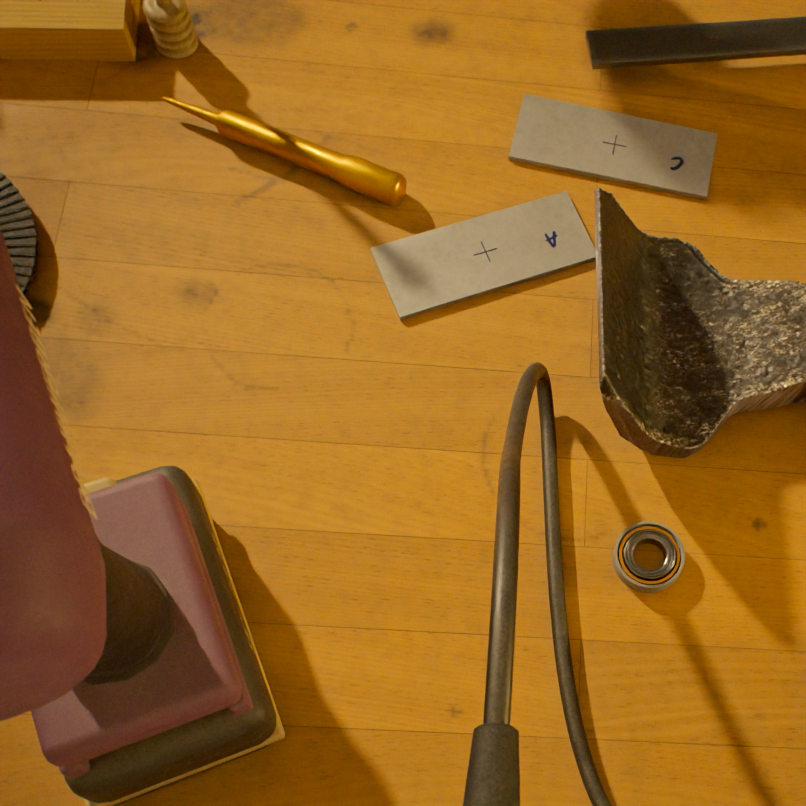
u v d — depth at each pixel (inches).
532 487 19.55
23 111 21.18
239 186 21.09
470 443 19.72
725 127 22.77
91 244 20.34
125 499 15.82
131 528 15.69
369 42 22.60
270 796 17.28
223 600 16.70
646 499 19.69
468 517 19.23
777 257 21.78
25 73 21.49
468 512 19.26
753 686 18.69
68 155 20.94
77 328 19.72
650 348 19.78
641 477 19.83
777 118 22.99
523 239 21.18
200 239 20.60
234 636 16.52
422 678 18.17
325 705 17.86
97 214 20.57
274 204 21.03
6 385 9.78
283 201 21.07
